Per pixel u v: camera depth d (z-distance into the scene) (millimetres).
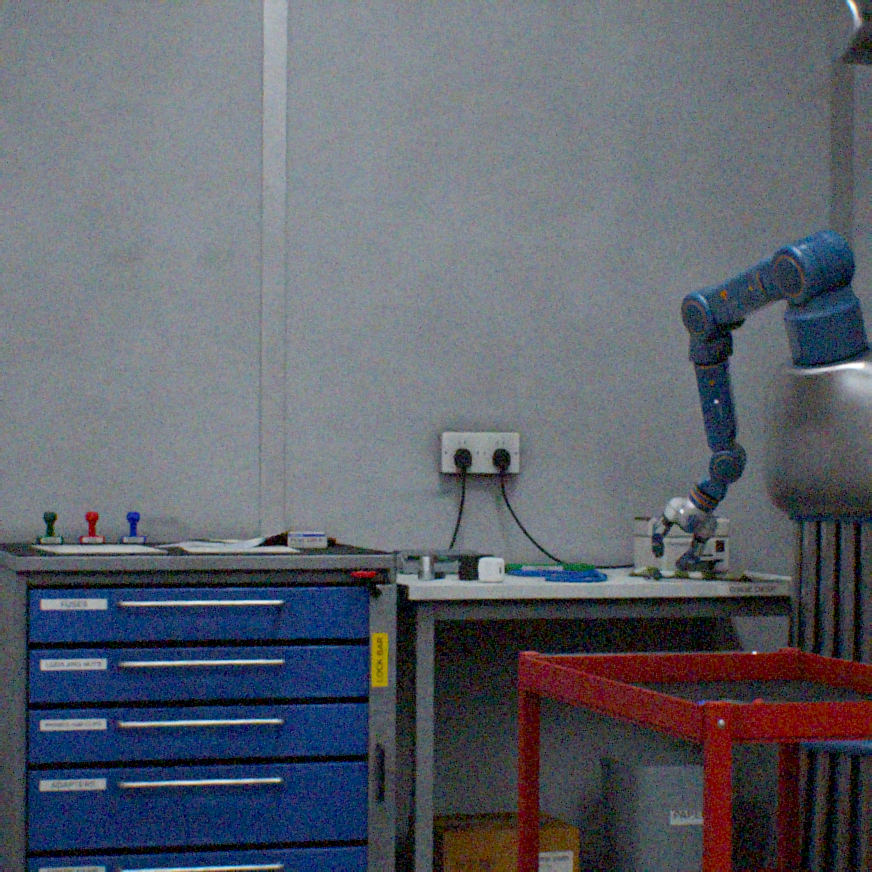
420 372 5554
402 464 5544
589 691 3447
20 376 5329
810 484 4598
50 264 5344
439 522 5566
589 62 5653
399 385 5542
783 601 5148
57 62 5347
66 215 5353
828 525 4621
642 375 5688
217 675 4814
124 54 5383
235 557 4820
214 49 5433
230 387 5445
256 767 4834
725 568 5431
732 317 4790
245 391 5453
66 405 5354
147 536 5400
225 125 5440
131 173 5388
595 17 5656
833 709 3095
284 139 5471
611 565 5670
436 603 4959
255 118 5457
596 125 5657
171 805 4792
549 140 5629
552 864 5263
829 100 5803
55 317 5347
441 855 5199
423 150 5554
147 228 5397
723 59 5735
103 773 4758
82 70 5360
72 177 5356
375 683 4885
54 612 4733
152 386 5401
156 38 5401
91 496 5368
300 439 5485
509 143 5605
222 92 5438
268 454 5464
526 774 3747
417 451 5553
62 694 4738
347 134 5510
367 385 5523
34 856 5274
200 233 5427
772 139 5767
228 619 4819
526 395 5617
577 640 5650
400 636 5544
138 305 5393
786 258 4562
